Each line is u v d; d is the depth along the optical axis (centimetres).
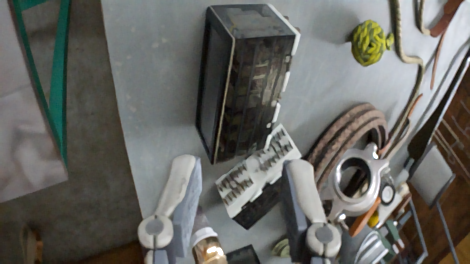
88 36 106.7
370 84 35.9
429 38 38.5
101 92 124.6
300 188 10.3
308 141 36.0
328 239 8.2
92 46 110.0
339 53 28.5
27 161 31.9
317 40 25.7
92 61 113.8
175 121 23.3
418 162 71.0
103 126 135.7
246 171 29.7
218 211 35.3
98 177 153.1
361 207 38.7
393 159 66.1
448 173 65.5
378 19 28.4
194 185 10.9
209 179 30.3
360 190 50.4
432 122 61.2
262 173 29.1
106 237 188.7
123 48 17.5
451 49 48.0
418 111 56.1
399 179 87.9
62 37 55.5
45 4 89.4
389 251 107.5
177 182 10.6
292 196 10.1
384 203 69.6
